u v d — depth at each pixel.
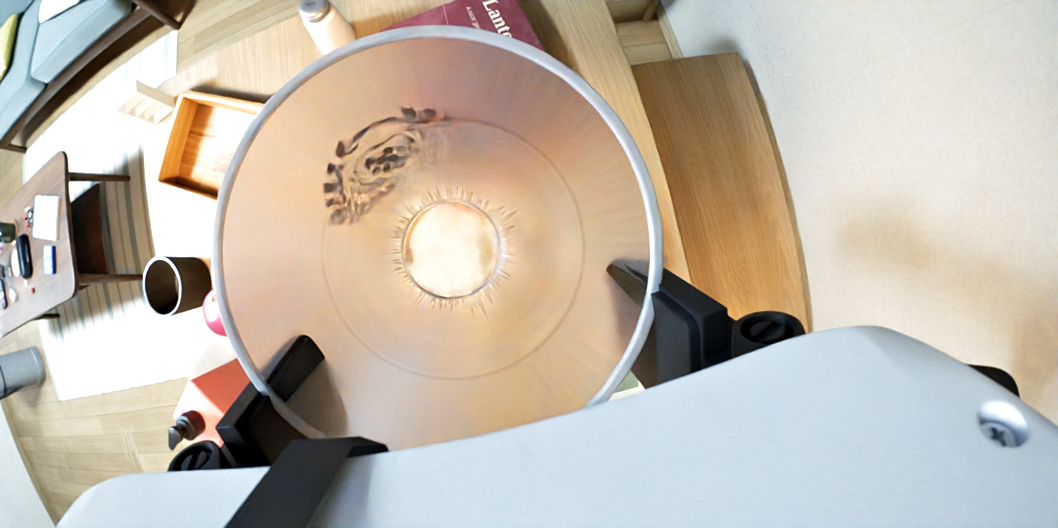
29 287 0.707
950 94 0.375
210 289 0.495
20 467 0.931
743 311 0.864
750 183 0.859
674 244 0.548
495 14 0.491
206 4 1.135
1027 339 0.272
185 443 1.165
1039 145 0.215
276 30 0.500
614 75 0.537
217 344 0.503
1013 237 0.303
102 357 1.119
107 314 1.122
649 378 0.088
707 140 0.849
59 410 1.087
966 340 0.424
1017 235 0.293
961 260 0.430
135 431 1.141
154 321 1.146
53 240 0.721
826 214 0.801
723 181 0.853
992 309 0.360
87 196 0.954
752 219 0.861
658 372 0.081
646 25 1.261
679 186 0.846
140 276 1.118
